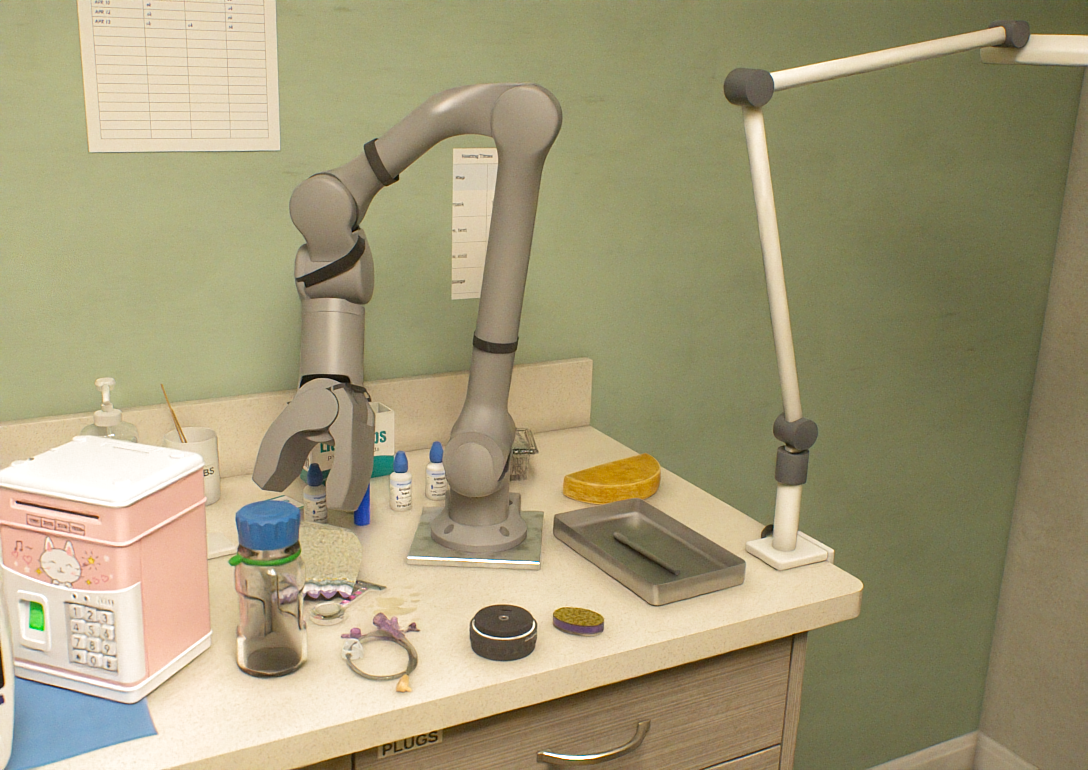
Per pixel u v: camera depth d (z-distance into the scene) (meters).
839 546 2.042
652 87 1.605
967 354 2.070
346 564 1.127
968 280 2.020
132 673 0.929
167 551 0.952
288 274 1.424
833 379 1.925
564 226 1.596
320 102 1.386
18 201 1.256
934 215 1.937
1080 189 2.052
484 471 1.187
